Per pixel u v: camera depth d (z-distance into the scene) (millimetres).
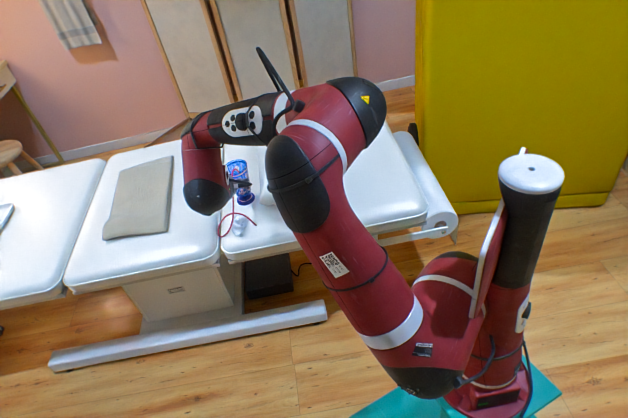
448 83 1584
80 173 1721
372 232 1283
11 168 2349
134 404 1625
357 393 1504
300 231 565
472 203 1959
